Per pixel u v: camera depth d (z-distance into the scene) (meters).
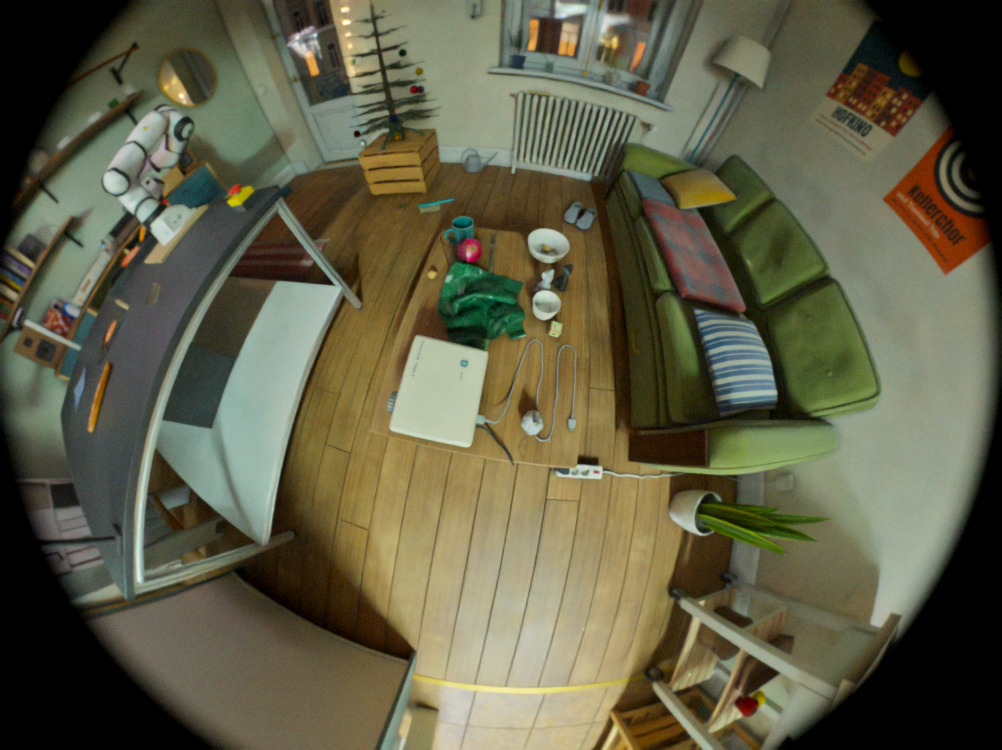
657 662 0.411
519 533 0.778
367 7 0.617
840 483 0.302
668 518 0.781
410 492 0.831
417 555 0.714
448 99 1.363
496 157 1.820
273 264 1.325
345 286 1.007
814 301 0.479
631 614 0.577
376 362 1.064
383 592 0.619
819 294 0.458
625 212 1.212
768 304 0.713
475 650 0.516
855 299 0.366
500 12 0.730
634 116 1.177
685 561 0.673
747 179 0.767
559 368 0.651
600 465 0.903
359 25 0.732
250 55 0.639
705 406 0.598
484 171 1.834
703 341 0.639
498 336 0.668
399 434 0.556
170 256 0.400
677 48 0.717
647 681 0.354
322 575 0.610
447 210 1.558
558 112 1.272
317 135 1.706
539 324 0.708
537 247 0.837
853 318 0.327
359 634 0.496
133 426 0.174
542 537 0.771
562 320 0.717
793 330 0.570
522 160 1.695
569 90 1.190
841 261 0.417
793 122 0.454
